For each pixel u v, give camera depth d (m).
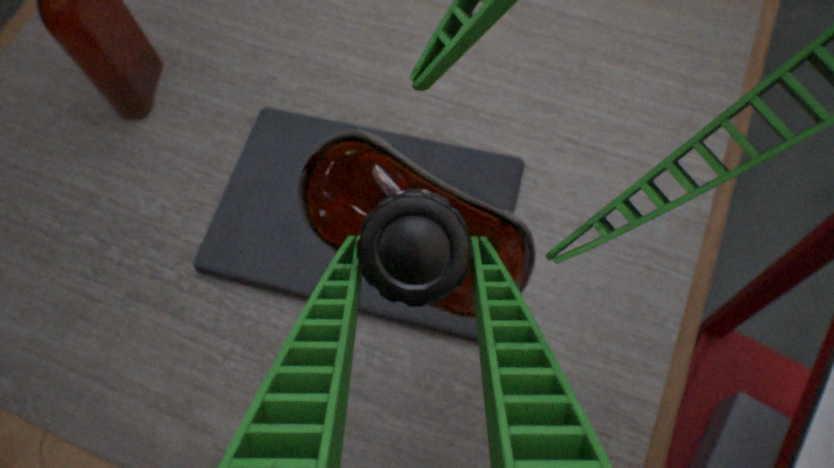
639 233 0.644
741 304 1.036
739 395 1.031
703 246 0.637
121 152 0.728
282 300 0.640
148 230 0.684
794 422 0.578
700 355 1.173
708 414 1.117
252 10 0.804
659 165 0.178
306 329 0.161
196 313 0.641
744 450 0.996
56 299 0.657
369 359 0.609
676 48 0.736
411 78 0.215
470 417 0.581
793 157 1.556
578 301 0.619
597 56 0.739
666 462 1.089
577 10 0.769
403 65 0.752
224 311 0.640
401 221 0.173
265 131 0.702
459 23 0.212
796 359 1.357
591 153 0.686
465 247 0.173
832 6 1.738
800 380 1.130
